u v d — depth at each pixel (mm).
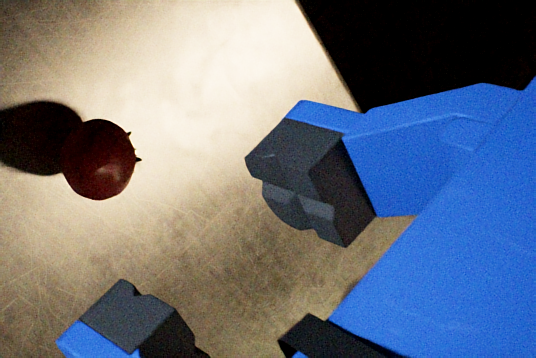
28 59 269
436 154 147
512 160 116
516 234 107
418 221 117
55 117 281
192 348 140
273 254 366
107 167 269
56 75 277
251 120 335
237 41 318
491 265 105
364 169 153
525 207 110
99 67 286
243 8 315
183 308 344
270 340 382
